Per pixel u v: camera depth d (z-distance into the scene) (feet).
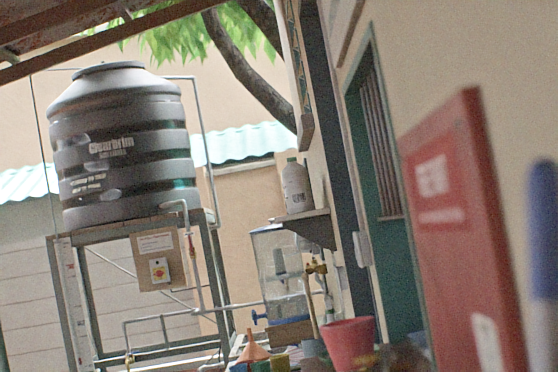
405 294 7.996
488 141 3.146
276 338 16.689
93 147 20.805
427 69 4.068
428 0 3.752
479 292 3.426
